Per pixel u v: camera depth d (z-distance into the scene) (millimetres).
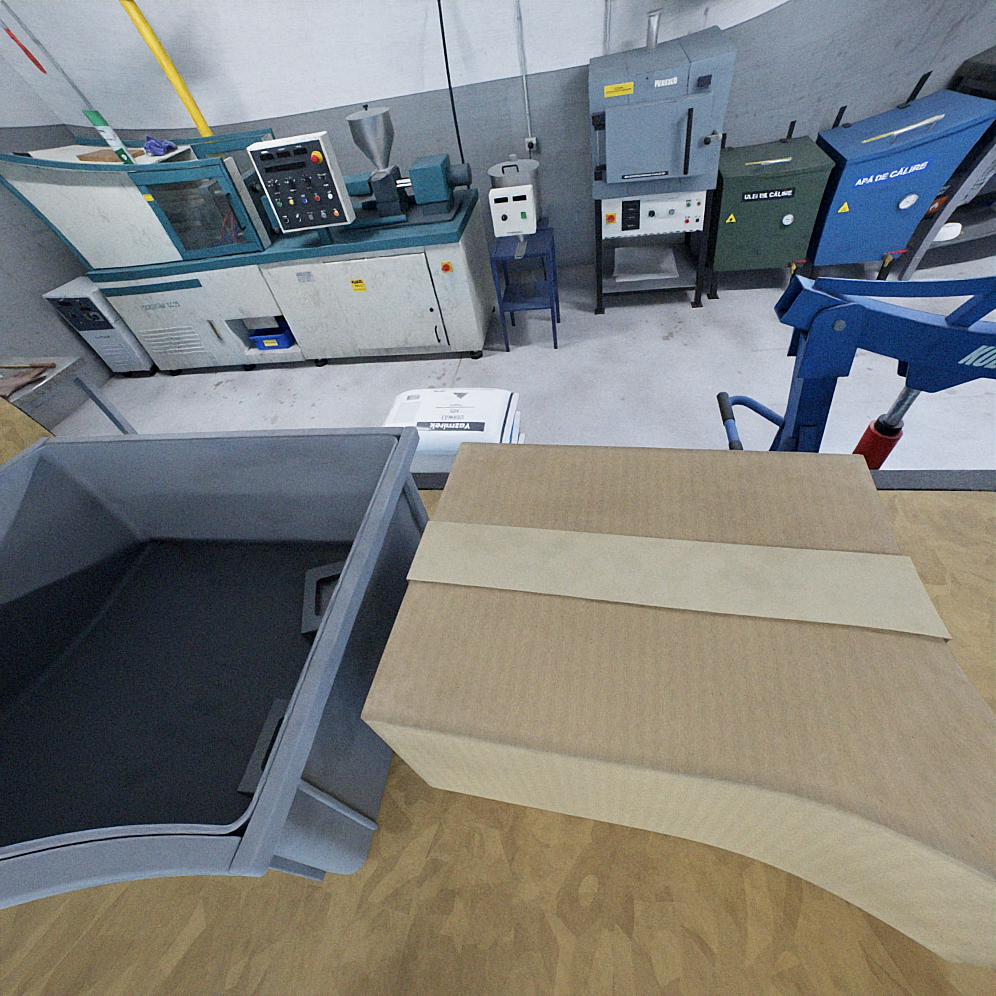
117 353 3895
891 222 3074
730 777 234
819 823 244
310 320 3469
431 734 276
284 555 573
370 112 2769
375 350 3575
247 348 3791
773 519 327
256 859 235
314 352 3662
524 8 3115
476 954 327
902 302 3209
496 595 319
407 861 362
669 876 335
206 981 351
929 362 1040
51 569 513
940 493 502
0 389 2363
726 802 259
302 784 279
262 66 3522
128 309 3580
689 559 315
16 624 493
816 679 257
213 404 3629
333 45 3375
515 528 352
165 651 509
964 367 1042
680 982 312
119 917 382
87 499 544
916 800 224
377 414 3245
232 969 350
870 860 256
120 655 515
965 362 1034
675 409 2842
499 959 324
